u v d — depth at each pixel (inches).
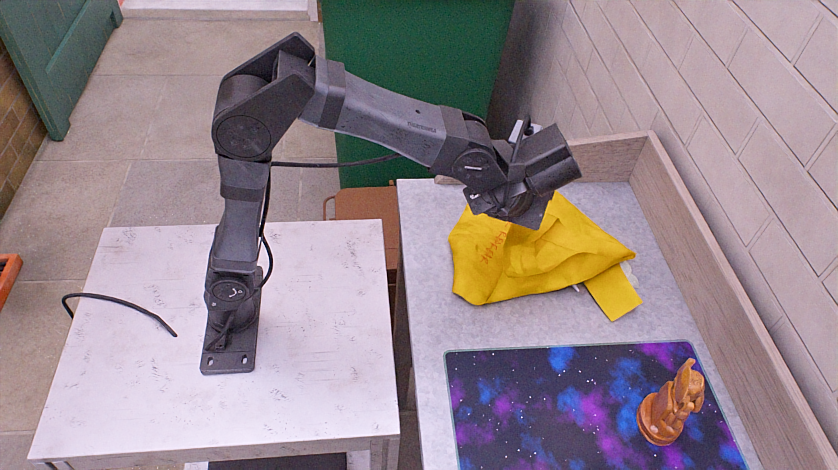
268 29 119.23
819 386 27.47
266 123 23.10
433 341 33.66
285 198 87.31
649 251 39.34
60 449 29.25
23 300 72.67
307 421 31.03
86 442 29.57
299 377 32.71
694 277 35.53
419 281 36.49
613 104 48.65
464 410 30.91
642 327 35.17
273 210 85.53
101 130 95.14
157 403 31.18
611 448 29.99
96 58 107.09
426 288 36.16
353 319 35.48
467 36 59.53
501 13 57.83
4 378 65.65
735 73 33.00
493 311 35.31
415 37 59.24
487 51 61.04
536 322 34.96
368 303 36.33
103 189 86.29
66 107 95.38
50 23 90.73
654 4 41.61
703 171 36.31
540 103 67.56
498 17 58.11
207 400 31.47
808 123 27.75
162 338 33.82
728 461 29.88
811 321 27.88
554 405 31.40
